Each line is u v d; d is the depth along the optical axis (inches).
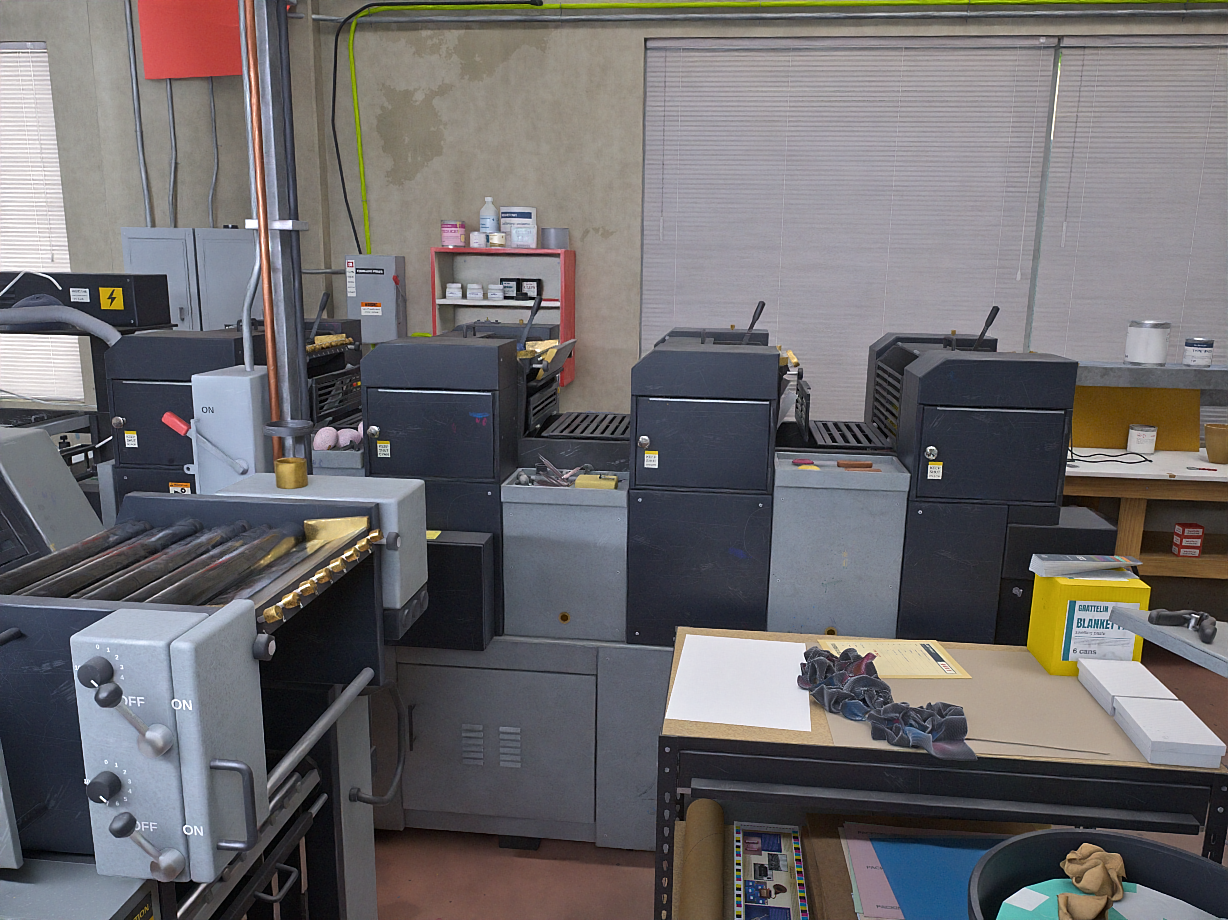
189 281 176.67
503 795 107.81
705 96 170.41
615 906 101.55
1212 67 160.63
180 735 39.87
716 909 82.67
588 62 170.19
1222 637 60.84
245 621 43.26
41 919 41.95
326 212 179.75
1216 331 169.45
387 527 63.12
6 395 197.23
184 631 40.38
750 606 99.89
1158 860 68.66
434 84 173.87
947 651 91.56
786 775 73.95
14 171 186.94
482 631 98.70
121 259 183.25
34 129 184.77
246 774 40.59
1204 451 168.89
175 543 58.65
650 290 178.67
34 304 124.51
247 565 54.23
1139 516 153.44
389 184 178.60
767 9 165.18
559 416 125.62
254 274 73.40
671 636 101.55
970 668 87.77
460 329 125.85
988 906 66.95
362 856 72.52
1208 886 66.68
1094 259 169.05
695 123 171.43
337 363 127.35
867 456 103.25
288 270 73.71
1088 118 164.36
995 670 87.44
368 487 65.81
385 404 99.49
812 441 122.72
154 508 63.31
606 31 168.77
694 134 171.82
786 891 88.48
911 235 171.54
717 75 169.28
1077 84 163.38
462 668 105.02
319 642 64.10
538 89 172.10
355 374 122.84
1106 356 172.39
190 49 170.45
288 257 73.62
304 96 172.97
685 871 88.15
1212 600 178.55
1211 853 73.01
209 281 176.03
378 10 171.25
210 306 177.03
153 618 41.51
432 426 99.45
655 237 176.44
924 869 87.45
